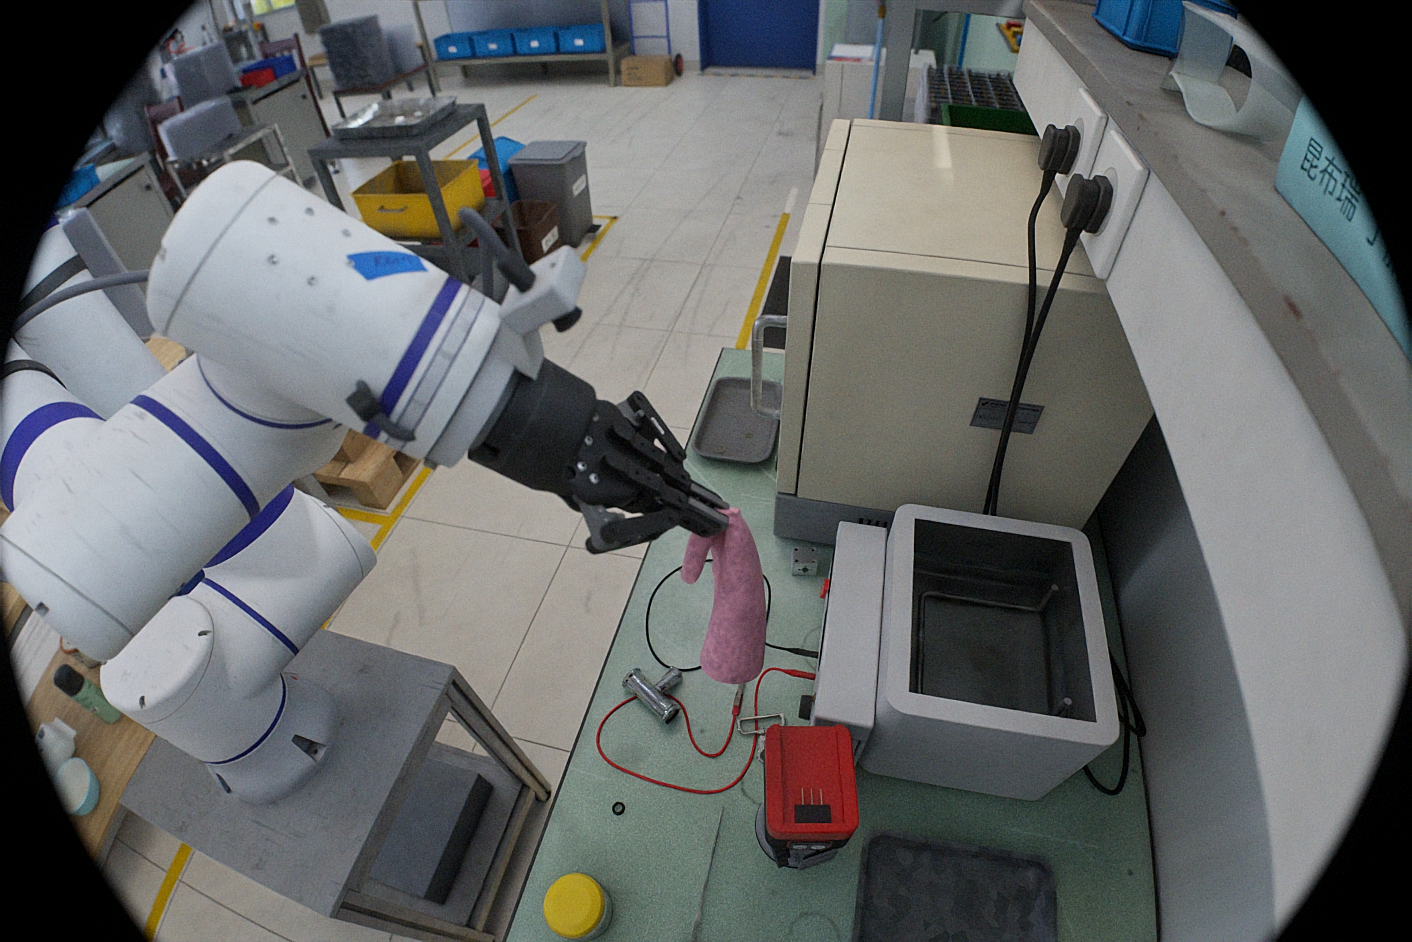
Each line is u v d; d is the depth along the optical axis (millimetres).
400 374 293
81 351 560
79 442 298
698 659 819
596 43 5145
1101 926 587
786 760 552
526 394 333
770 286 2907
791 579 897
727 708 774
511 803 1289
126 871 1268
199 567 337
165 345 1413
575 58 5218
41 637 1727
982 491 766
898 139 818
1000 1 756
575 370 2529
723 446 1085
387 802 818
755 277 2968
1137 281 379
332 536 806
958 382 657
